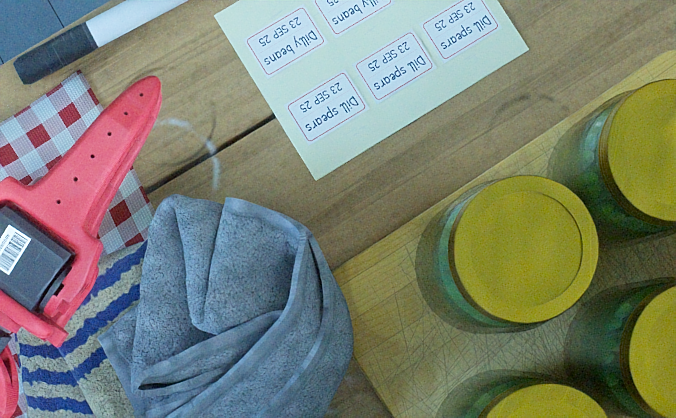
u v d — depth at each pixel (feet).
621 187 2.064
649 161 2.084
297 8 2.596
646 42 2.601
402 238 2.467
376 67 2.574
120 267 2.351
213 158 2.540
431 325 2.433
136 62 2.576
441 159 2.546
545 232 2.058
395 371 2.414
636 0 2.619
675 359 2.018
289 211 2.521
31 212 1.491
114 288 2.337
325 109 2.555
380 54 2.579
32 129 2.539
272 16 2.594
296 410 2.293
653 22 2.610
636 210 2.070
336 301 2.322
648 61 2.593
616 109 2.103
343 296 2.366
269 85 2.565
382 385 2.408
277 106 2.557
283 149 2.545
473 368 2.417
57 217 1.490
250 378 2.240
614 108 2.127
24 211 1.613
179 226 2.343
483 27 2.594
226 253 2.320
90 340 2.331
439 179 2.538
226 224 2.348
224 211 2.365
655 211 2.056
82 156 1.512
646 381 1.999
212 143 2.546
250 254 2.343
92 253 1.484
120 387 2.333
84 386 2.328
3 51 5.086
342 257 2.504
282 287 2.344
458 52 2.582
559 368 2.418
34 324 1.464
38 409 2.367
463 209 2.068
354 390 2.451
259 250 2.357
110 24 2.533
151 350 2.282
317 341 2.278
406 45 2.584
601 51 2.596
